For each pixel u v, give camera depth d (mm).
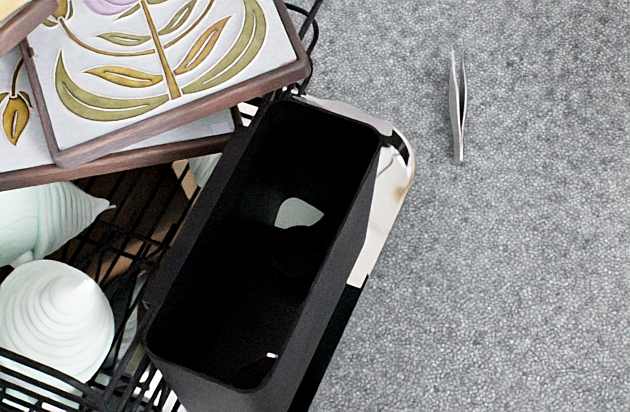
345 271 758
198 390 667
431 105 941
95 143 702
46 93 727
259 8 730
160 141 731
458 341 847
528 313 856
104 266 864
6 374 658
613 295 860
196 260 685
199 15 735
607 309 856
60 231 765
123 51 732
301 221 806
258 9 730
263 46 716
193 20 735
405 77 954
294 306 779
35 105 739
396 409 825
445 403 826
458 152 910
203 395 673
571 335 847
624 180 904
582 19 975
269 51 714
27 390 692
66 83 728
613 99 938
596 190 901
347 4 989
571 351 841
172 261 668
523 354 841
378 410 825
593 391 827
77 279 655
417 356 843
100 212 814
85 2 755
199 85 710
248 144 703
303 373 752
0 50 717
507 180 907
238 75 709
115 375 641
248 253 775
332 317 833
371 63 961
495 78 951
